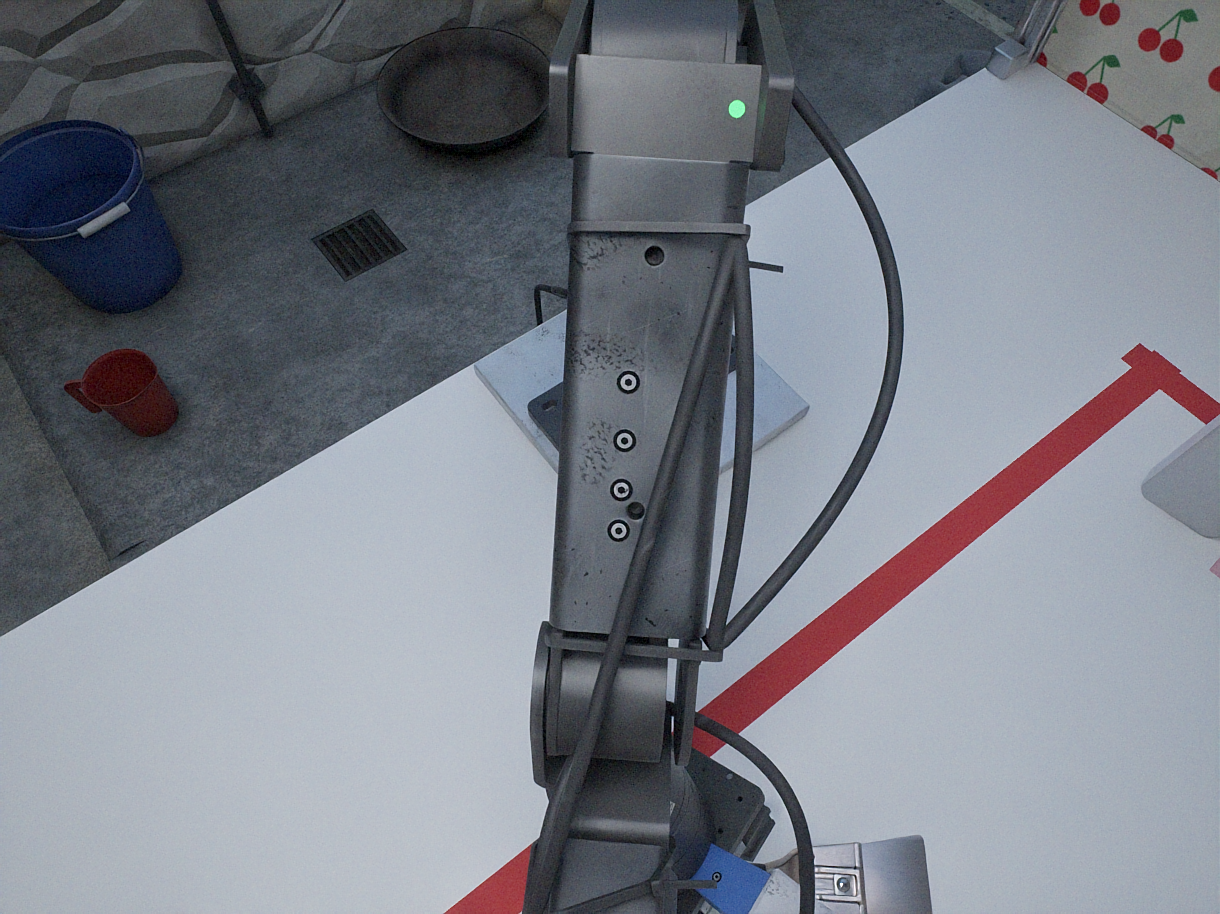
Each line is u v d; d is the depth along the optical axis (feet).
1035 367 2.440
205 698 1.948
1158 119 2.878
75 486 4.850
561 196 6.006
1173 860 1.809
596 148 0.931
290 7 5.783
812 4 7.213
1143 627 2.062
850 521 2.191
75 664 1.982
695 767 1.533
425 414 2.333
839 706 1.959
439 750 1.899
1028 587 2.109
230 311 5.461
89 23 5.091
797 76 6.746
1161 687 1.991
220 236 5.776
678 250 0.913
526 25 7.018
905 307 2.542
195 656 1.995
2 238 5.686
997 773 1.891
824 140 1.140
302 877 1.770
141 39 5.337
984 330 2.503
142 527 4.710
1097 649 2.034
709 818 1.415
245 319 5.431
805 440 2.309
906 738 1.926
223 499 4.792
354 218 5.886
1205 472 2.047
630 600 0.928
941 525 2.189
